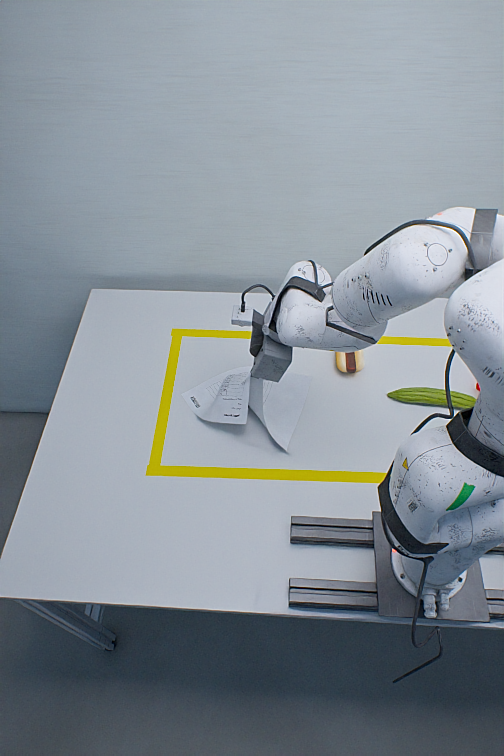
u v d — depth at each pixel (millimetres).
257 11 877
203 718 1429
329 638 1534
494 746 1377
